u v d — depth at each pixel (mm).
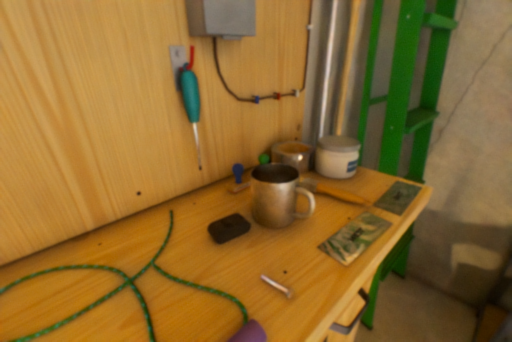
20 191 310
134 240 368
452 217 1107
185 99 392
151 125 397
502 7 800
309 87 680
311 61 648
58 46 290
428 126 992
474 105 931
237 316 254
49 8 274
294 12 527
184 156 459
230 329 242
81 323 251
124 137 375
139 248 351
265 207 369
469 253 1104
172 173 454
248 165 589
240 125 529
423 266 1280
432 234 1195
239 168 476
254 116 549
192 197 481
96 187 370
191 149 465
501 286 1044
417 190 480
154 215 427
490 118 911
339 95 751
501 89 866
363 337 1053
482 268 1086
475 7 847
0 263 320
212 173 520
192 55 356
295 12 529
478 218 1037
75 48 301
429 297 1220
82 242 366
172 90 402
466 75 921
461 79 935
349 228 378
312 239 360
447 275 1206
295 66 586
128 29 332
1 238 312
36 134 302
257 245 352
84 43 305
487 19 836
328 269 308
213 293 280
